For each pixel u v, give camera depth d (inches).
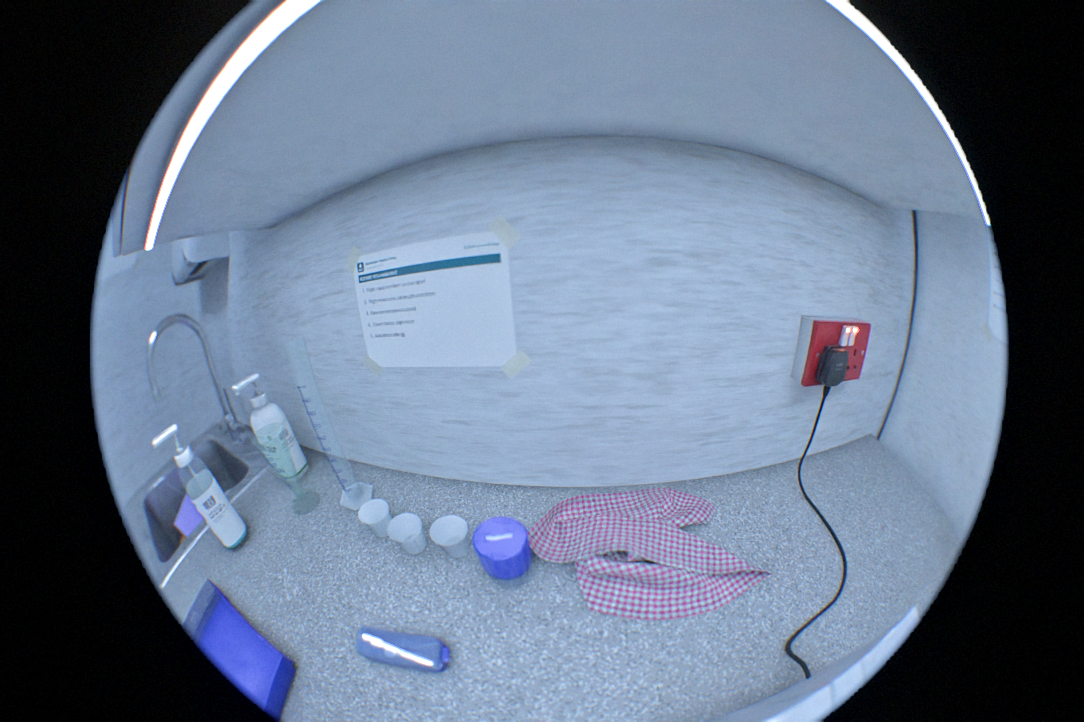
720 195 9.12
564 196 9.92
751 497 11.26
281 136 3.74
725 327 10.92
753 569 6.73
